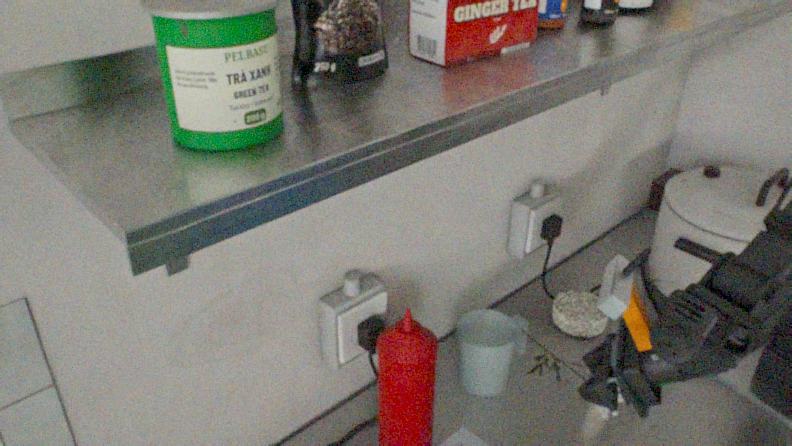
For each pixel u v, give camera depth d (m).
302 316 0.889
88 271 0.651
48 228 0.608
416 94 0.604
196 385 0.805
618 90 1.257
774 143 1.356
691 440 0.944
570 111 1.165
